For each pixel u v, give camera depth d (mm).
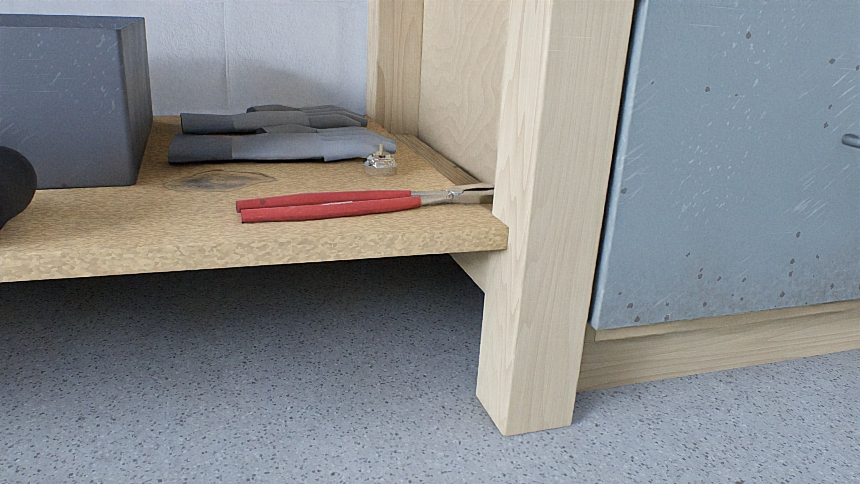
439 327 768
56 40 531
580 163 501
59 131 555
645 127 502
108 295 800
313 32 1006
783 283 610
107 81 554
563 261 528
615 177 518
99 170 576
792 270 607
